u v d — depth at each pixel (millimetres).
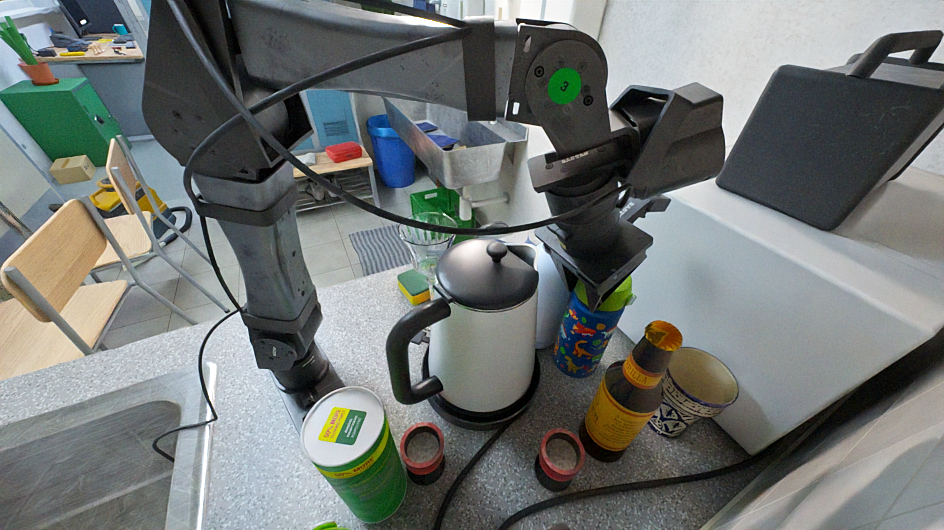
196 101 216
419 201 2291
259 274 324
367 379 502
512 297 341
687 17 820
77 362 502
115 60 2946
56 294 936
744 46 737
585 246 312
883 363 293
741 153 404
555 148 234
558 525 207
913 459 167
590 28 1016
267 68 209
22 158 1985
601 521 381
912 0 532
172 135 231
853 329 304
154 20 188
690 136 238
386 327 577
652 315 506
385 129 2473
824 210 359
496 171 1578
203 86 206
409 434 387
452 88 214
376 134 2517
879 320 287
